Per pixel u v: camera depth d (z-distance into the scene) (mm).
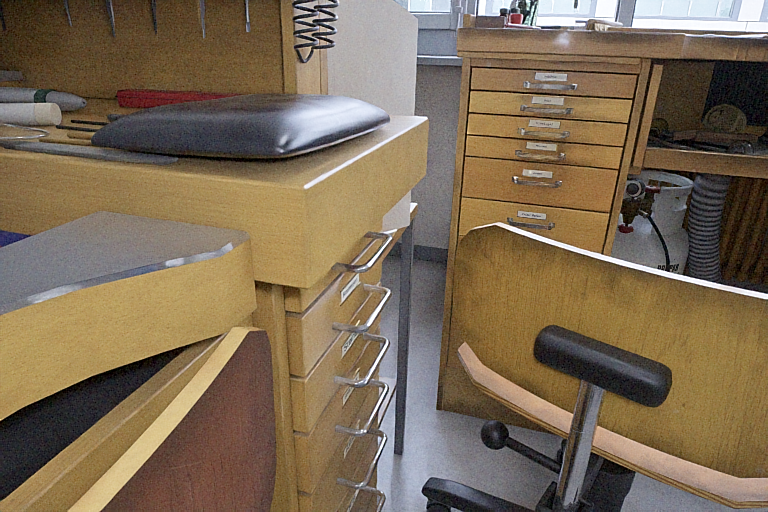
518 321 594
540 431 1335
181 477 216
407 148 502
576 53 960
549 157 1044
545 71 1009
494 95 1056
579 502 605
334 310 499
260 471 320
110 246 293
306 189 298
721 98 1378
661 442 524
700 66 1318
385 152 434
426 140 577
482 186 1136
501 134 1081
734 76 1322
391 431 1328
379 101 761
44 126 471
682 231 1574
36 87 707
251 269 327
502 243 579
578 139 1037
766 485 514
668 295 466
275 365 431
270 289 402
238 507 285
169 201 330
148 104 591
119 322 269
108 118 503
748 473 489
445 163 2169
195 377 235
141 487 188
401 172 493
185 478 219
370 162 400
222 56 602
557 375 577
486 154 1106
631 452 573
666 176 1644
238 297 317
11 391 238
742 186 1715
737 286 1988
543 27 1009
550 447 1285
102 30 639
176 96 577
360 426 649
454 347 1317
